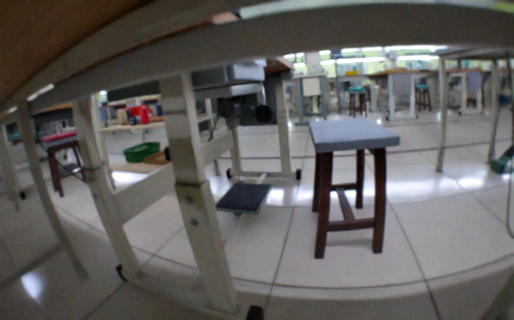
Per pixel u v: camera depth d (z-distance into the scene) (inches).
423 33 5.97
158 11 7.54
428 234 22.55
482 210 21.23
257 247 29.37
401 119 106.10
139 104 67.17
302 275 22.37
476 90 81.96
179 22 8.01
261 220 36.86
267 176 54.99
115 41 8.59
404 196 34.73
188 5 7.09
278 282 21.80
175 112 13.25
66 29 7.53
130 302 17.82
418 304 12.68
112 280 21.05
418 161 48.65
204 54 8.88
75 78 12.52
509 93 82.69
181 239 32.30
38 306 11.94
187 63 9.21
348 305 16.13
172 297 18.09
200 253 14.85
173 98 13.13
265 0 6.90
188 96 13.21
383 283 17.56
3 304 8.67
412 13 5.96
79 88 12.47
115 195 20.99
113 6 7.09
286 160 52.76
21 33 5.78
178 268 25.15
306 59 122.09
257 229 34.18
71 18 6.71
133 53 10.18
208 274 15.17
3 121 27.11
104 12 7.34
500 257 11.34
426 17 5.79
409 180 40.23
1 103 19.19
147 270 24.21
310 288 19.96
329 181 24.15
